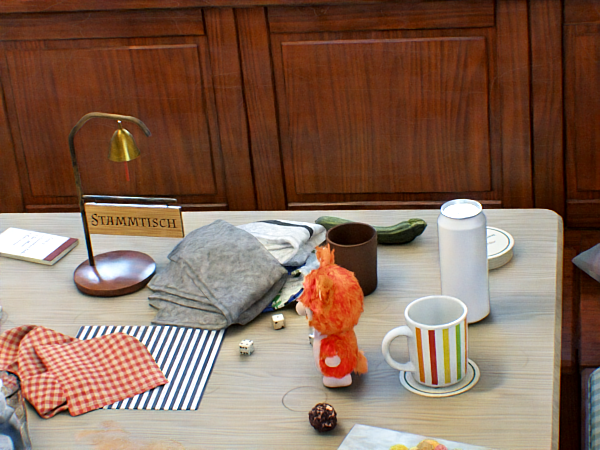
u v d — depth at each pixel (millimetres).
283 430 1986
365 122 3003
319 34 2940
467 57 2911
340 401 2033
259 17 2934
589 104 2917
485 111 2955
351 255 2228
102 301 2323
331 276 2002
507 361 2083
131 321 2263
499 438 1931
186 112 3052
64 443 2004
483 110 2955
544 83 2908
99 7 2949
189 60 3000
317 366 2048
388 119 2993
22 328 2213
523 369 2062
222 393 2074
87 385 2079
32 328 2214
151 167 3120
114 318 2275
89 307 2310
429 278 2298
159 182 3133
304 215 2514
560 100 2919
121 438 2002
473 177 3022
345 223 2283
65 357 2132
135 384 2099
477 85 2933
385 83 2960
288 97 3004
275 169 3076
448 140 2994
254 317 2233
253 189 3105
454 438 1939
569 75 2902
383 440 1896
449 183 3036
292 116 3021
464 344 2022
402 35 2916
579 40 2862
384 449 1879
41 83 3071
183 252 2323
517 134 2964
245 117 3035
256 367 2124
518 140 2969
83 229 2539
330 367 2031
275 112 3020
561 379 2699
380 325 2193
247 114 3033
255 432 1988
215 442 1976
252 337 2194
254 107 3021
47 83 3069
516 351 2102
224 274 2263
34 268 2434
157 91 3040
